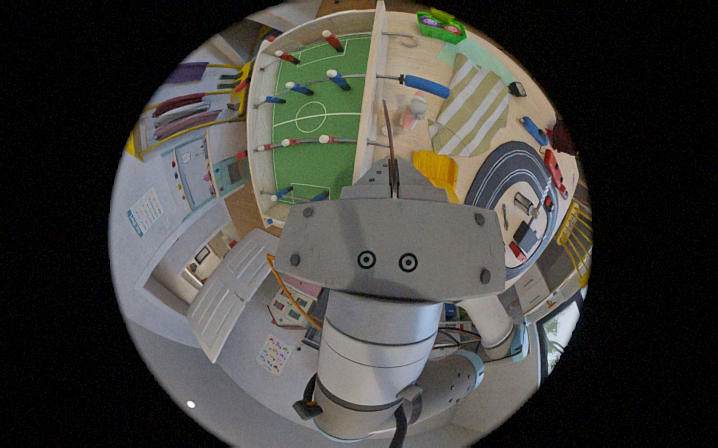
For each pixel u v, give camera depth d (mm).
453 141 146
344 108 161
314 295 1433
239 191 1329
